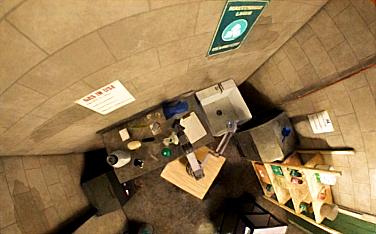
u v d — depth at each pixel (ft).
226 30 2.208
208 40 2.330
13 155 1.886
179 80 3.527
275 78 5.069
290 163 5.037
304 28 2.977
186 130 4.756
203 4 1.458
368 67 1.733
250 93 7.159
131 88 2.717
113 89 2.378
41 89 1.257
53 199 2.714
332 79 2.867
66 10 0.727
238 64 4.272
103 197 4.357
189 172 4.287
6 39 0.477
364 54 1.757
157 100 4.173
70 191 3.602
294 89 4.389
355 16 1.545
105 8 0.952
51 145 2.878
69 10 0.746
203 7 1.510
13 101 1.005
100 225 4.098
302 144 4.893
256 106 7.126
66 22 0.824
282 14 2.196
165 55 2.227
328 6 2.010
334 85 2.872
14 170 1.794
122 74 2.119
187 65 2.939
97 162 6.312
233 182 7.535
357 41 1.790
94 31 1.114
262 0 1.658
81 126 3.011
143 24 1.392
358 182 2.622
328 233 4.023
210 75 4.189
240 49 3.223
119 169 4.169
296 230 6.399
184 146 3.112
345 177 3.127
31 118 1.524
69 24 0.862
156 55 2.110
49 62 1.046
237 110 6.211
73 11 0.780
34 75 1.015
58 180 3.289
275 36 3.164
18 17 0.446
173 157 4.533
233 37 2.530
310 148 4.520
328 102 3.249
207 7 1.532
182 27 1.744
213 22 1.884
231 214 6.541
